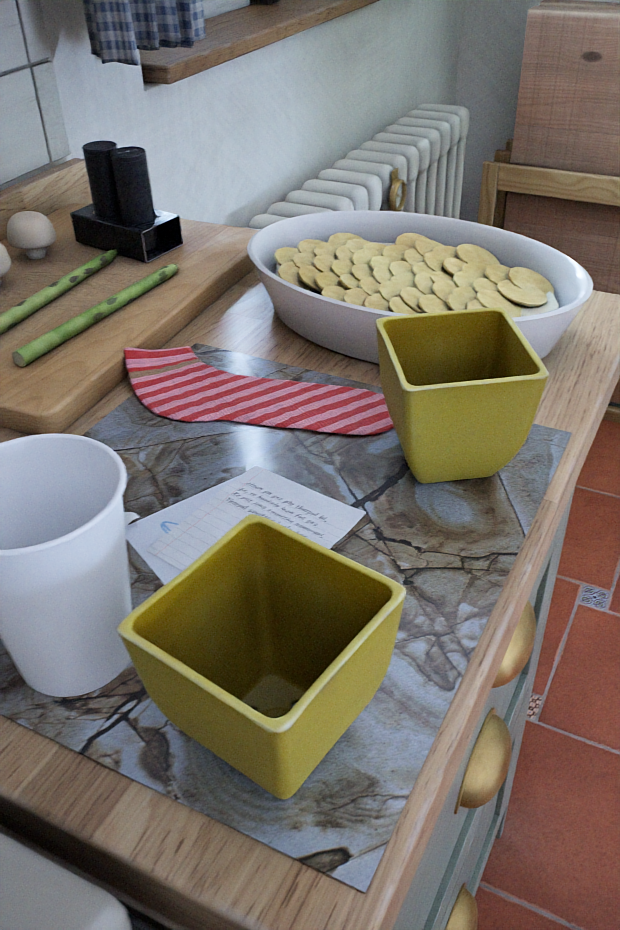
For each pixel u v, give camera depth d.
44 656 0.394
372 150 1.567
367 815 0.365
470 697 0.415
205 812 0.368
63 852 0.385
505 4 1.954
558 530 0.847
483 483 0.546
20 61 0.865
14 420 0.602
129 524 0.522
